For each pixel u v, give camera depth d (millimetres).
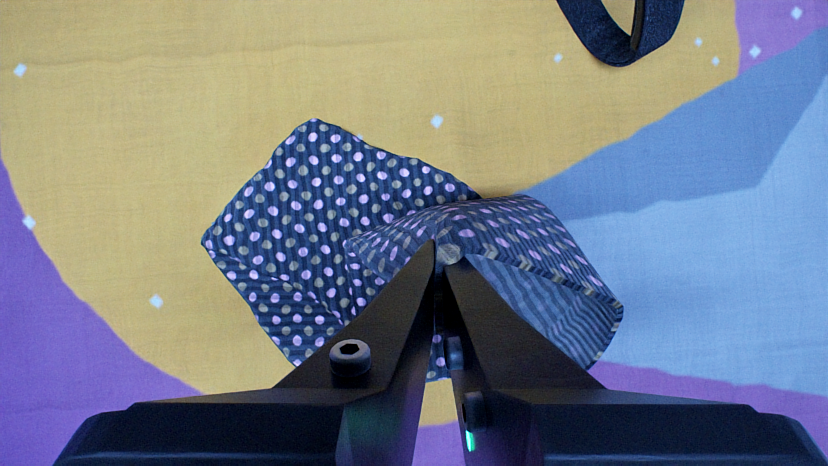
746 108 251
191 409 52
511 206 165
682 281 248
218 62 244
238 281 238
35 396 238
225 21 244
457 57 247
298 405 52
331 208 236
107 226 241
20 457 237
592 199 248
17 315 238
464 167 246
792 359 249
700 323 248
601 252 247
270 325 238
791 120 251
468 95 247
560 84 248
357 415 57
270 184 231
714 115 250
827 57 253
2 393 237
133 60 243
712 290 248
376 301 96
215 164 243
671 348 247
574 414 51
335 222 236
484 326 88
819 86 252
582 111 248
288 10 245
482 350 81
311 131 237
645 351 247
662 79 250
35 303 239
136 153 242
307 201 234
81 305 239
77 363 239
